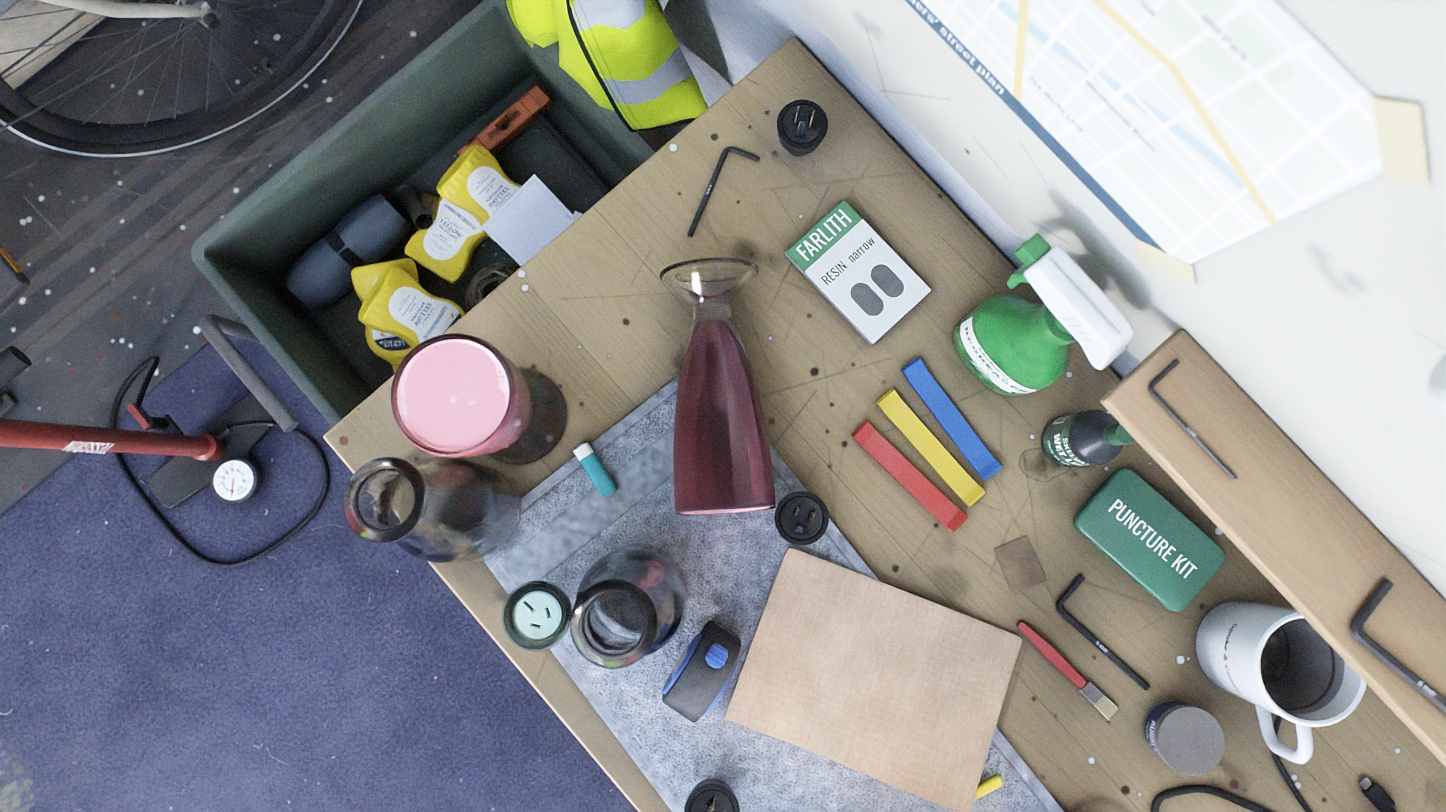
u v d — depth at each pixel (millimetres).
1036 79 535
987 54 558
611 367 816
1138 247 576
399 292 1391
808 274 812
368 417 811
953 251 826
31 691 1641
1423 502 530
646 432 804
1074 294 595
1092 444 721
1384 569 586
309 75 1737
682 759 773
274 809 1617
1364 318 459
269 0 1782
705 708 717
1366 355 478
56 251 1727
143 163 1746
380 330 1396
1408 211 390
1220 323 566
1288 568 586
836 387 813
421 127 1443
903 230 829
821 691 775
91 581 1662
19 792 1622
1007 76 557
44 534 1672
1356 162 392
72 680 1643
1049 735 779
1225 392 599
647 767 772
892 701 771
